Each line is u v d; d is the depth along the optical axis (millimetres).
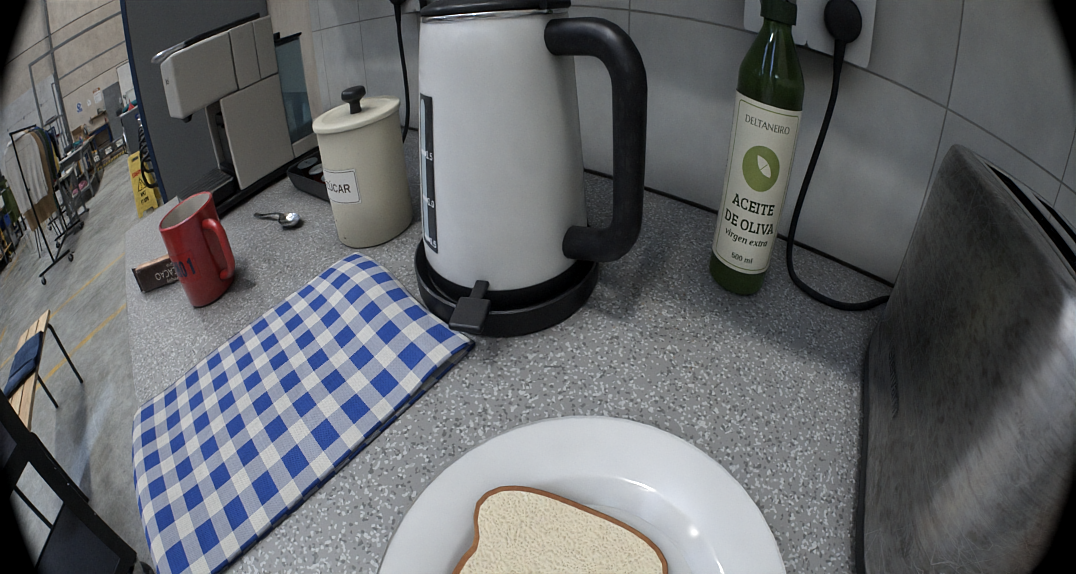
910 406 161
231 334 329
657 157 503
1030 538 52
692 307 354
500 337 333
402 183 443
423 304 365
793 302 352
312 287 366
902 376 185
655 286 378
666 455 225
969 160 147
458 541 193
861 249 377
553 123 285
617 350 319
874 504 163
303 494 215
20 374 625
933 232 182
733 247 343
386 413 269
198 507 186
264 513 198
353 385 284
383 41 700
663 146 491
